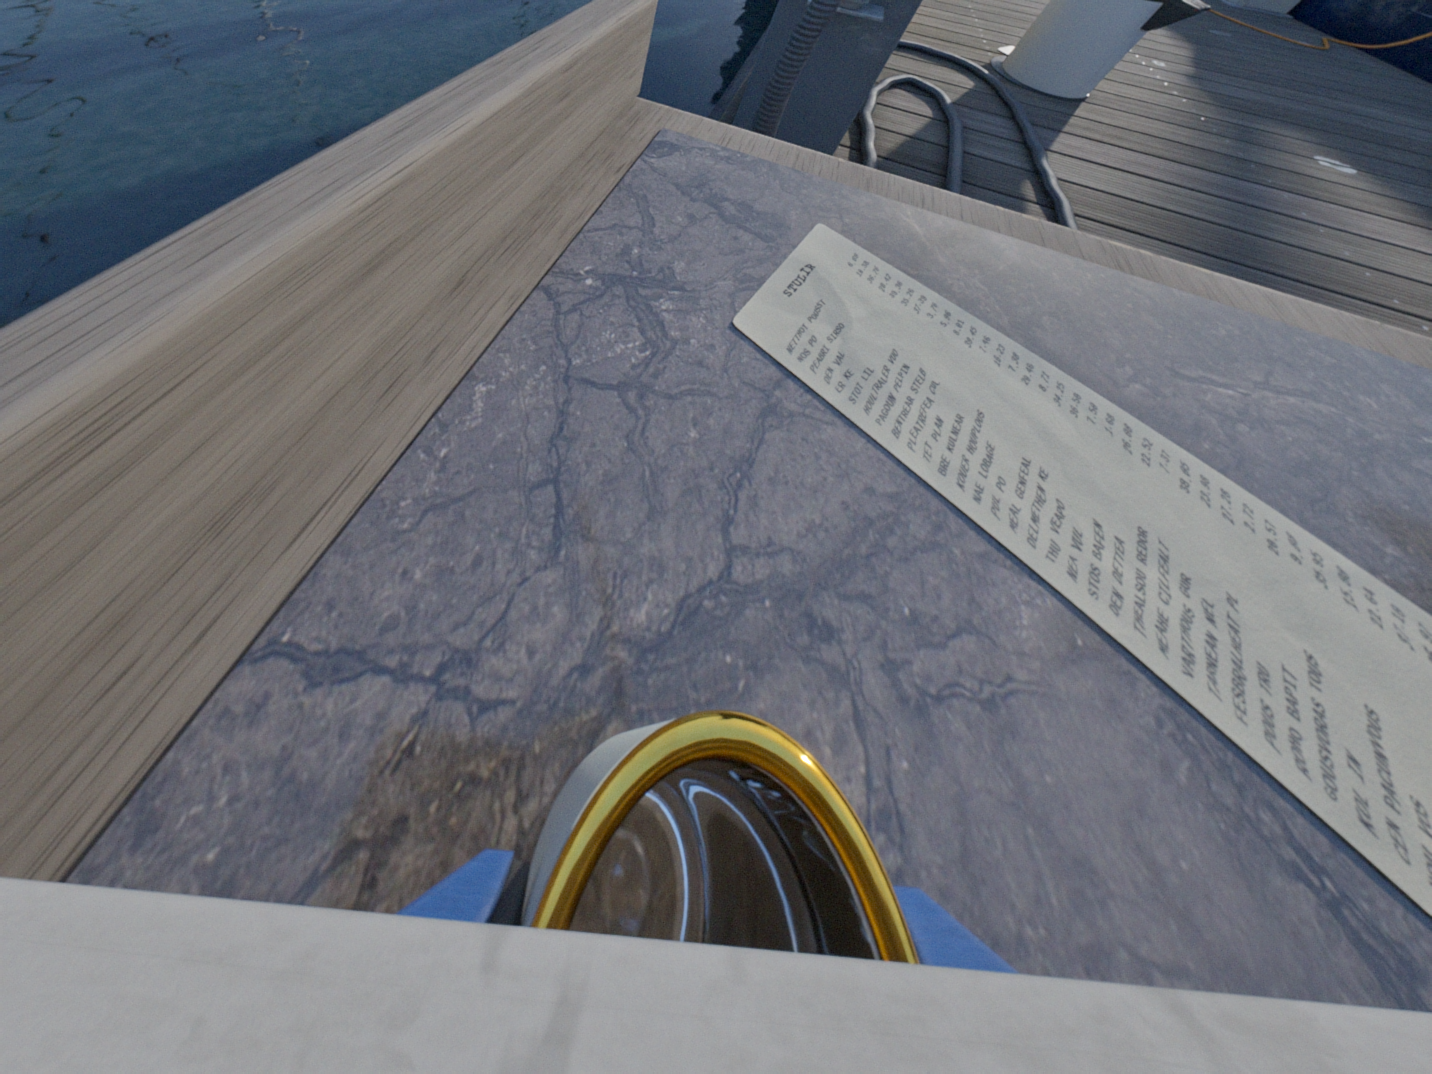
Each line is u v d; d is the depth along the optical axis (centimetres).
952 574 10.3
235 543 9.4
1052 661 9.4
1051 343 15.5
